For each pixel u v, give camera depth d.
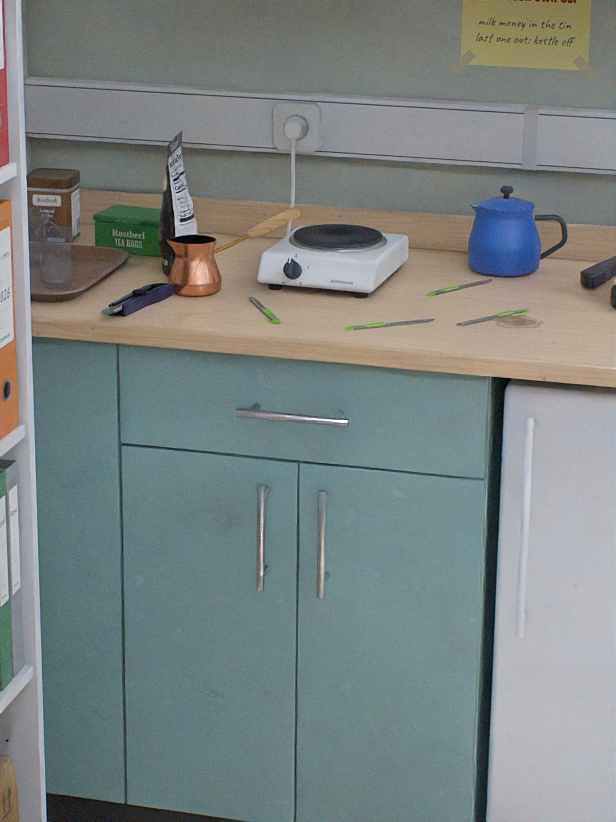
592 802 3.153
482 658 3.154
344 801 3.239
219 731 3.257
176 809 3.321
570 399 2.968
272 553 3.140
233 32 3.524
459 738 3.156
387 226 3.527
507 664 3.118
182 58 3.560
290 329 3.054
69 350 3.122
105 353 3.109
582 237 3.448
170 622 3.220
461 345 2.987
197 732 3.268
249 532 3.139
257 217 3.581
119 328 3.066
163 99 3.549
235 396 3.077
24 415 2.875
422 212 3.536
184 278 3.208
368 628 3.138
